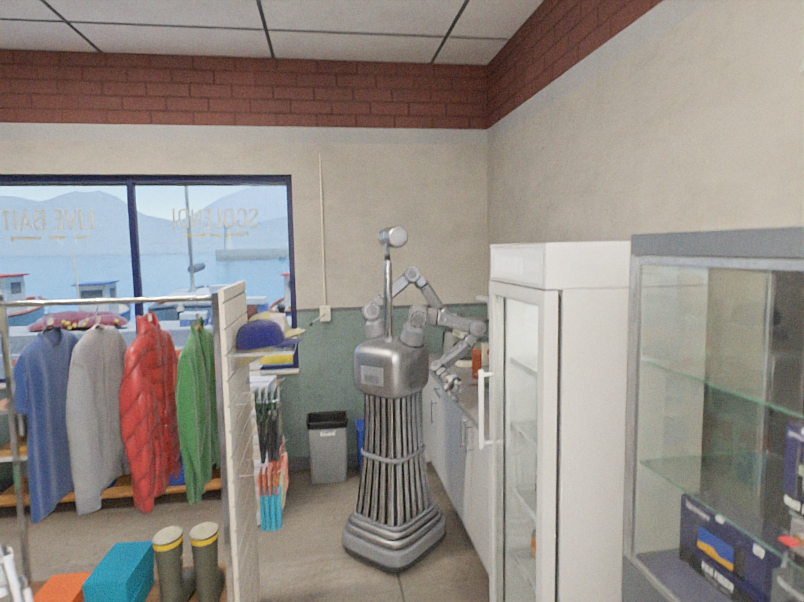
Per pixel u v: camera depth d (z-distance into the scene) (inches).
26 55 141.49
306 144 154.29
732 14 64.89
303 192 155.47
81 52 143.36
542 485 67.07
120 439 89.10
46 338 82.82
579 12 102.61
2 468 150.56
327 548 120.20
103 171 147.00
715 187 68.62
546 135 119.39
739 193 64.71
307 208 156.07
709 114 69.26
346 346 161.72
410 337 111.43
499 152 151.17
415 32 134.79
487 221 164.27
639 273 56.04
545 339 65.14
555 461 66.92
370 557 111.66
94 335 81.08
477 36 138.11
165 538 87.47
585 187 102.48
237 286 87.79
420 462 117.41
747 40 62.76
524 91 131.34
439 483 152.15
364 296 161.06
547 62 117.64
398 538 110.22
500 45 144.61
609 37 92.36
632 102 86.20
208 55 147.98
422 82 157.47
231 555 79.51
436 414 144.97
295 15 123.71
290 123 153.07
